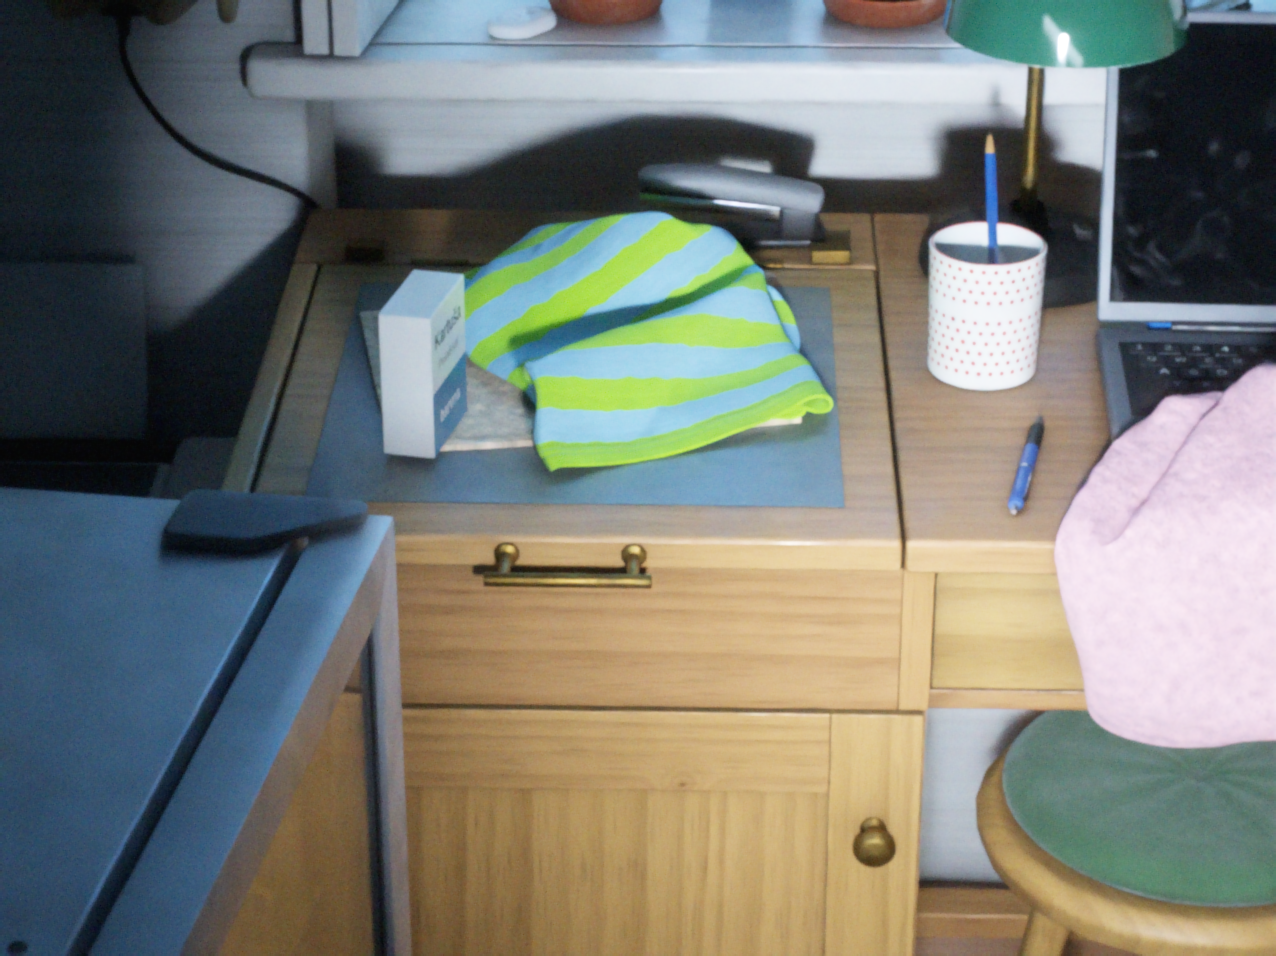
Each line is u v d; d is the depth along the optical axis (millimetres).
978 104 2358
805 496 2007
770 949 2117
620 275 2184
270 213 2461
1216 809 2195
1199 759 2257
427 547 1966
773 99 2359
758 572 1981
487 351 2162
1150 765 2245
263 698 1581
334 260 2357
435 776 2054
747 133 2610
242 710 1570
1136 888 2137
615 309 2180
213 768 1522
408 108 2609
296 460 2056
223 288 2491
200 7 2386
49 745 1541
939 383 2161
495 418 2101
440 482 2026
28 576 1695
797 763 2042
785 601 1990
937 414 2117
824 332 2235
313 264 2350
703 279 2199
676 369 2114
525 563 1969
